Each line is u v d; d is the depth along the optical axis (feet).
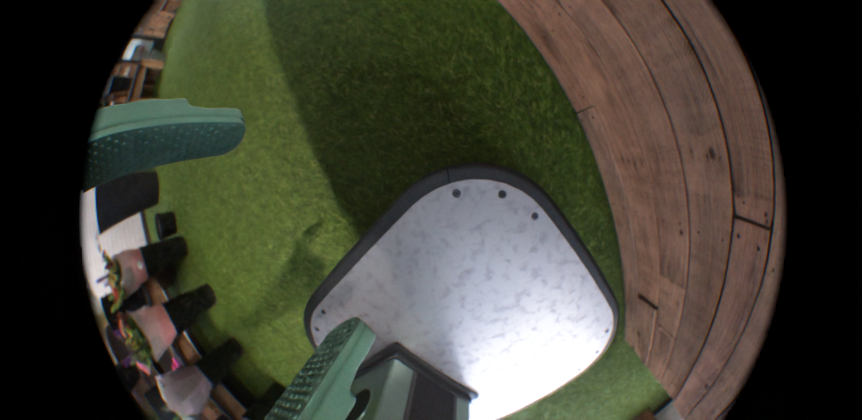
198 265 2.140
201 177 1.765
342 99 1.514
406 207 0.778
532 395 0.940
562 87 1.290
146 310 0.764
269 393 2.099
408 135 1.539
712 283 0.424
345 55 1.414
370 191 1.603
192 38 1.273
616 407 2.061
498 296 0.815
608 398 1.996
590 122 1.212
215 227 1.914
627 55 0.560
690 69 0.254
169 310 1.167
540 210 0.736
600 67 0.804
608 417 2.190
